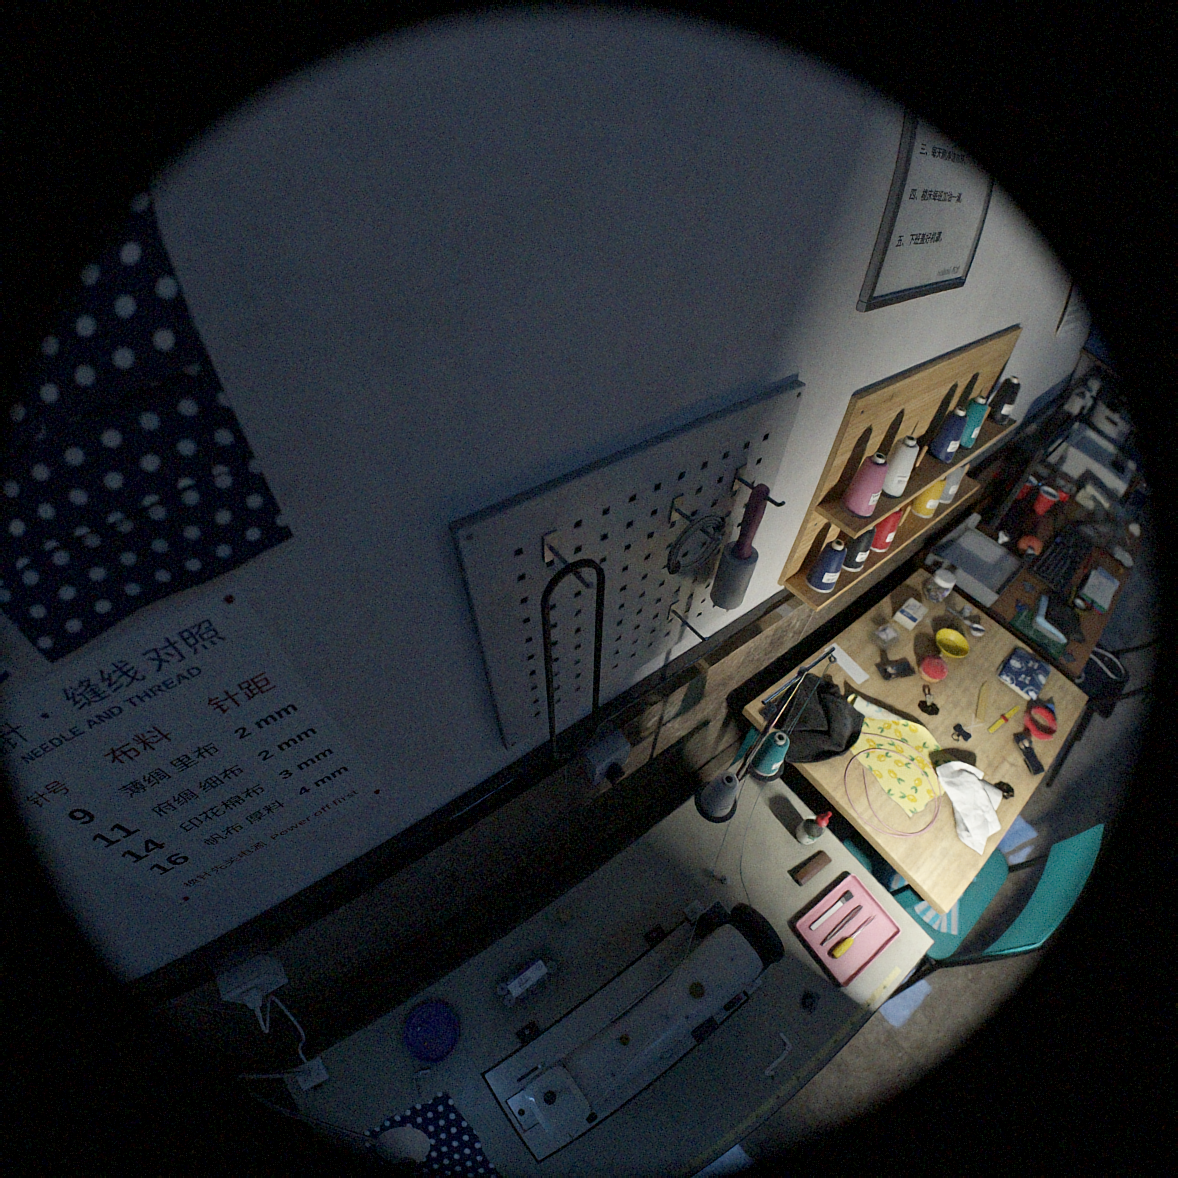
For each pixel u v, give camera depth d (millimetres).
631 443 549
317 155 247
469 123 278
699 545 749
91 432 239
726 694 1351
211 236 243
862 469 851
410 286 325
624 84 307
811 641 1553
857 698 1269
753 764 1031
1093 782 1843
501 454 459
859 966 918
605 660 809
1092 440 2105
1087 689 1643
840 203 492
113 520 270
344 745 586
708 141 370
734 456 653
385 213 288
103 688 363
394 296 323
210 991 753
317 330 309
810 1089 1288
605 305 421
